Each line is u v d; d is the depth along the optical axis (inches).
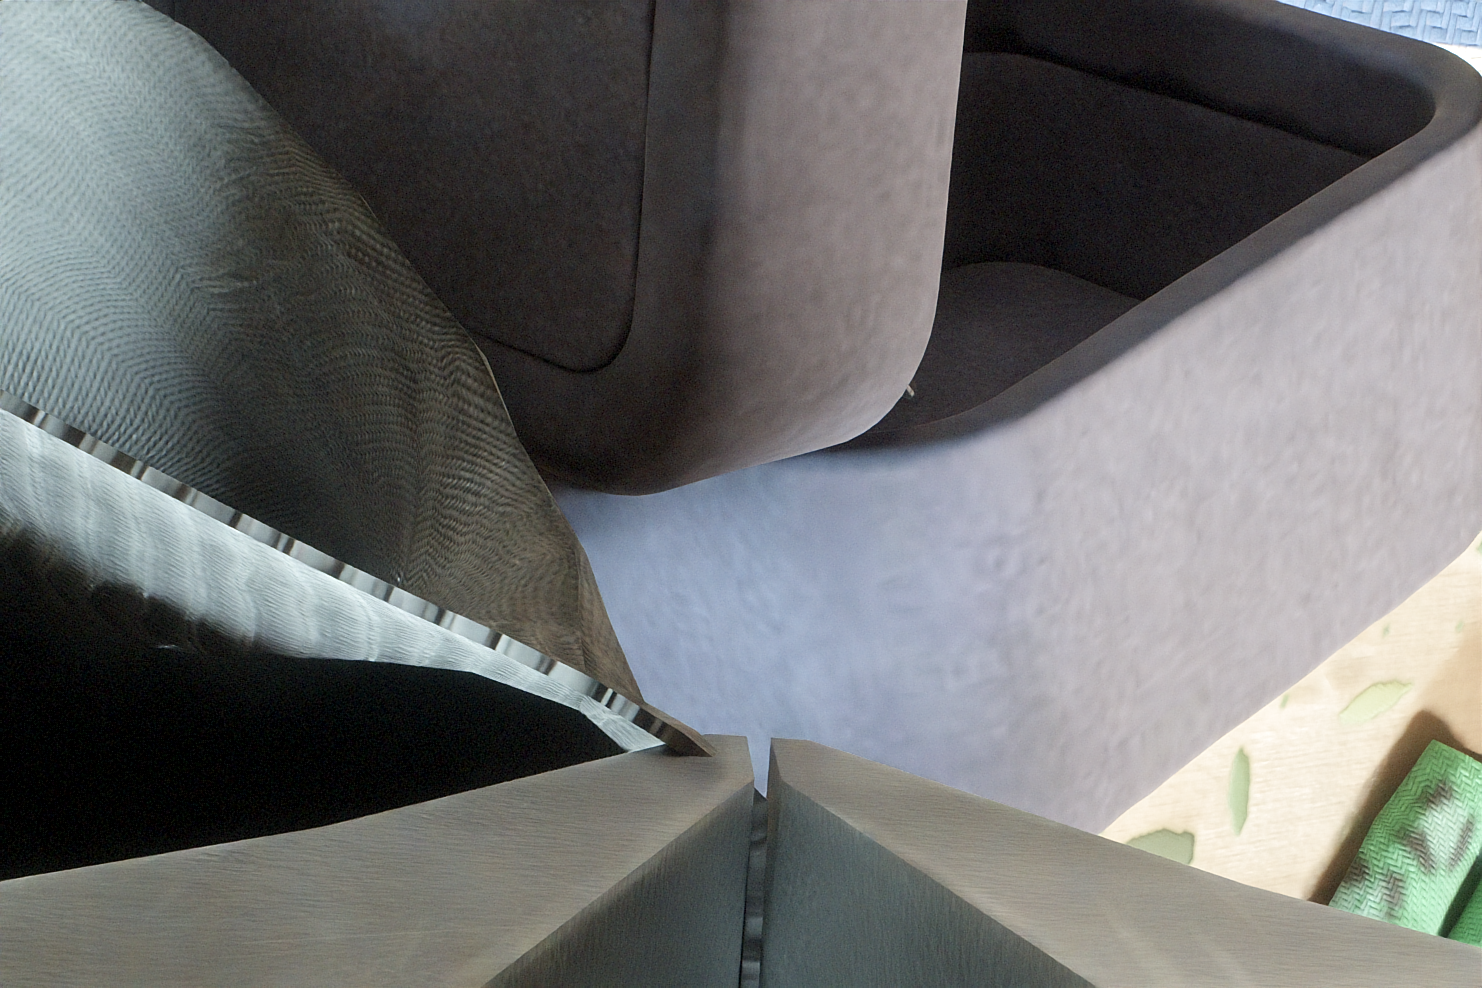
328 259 7.55
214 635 5.79
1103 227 10.62
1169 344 8.44
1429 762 14.52
